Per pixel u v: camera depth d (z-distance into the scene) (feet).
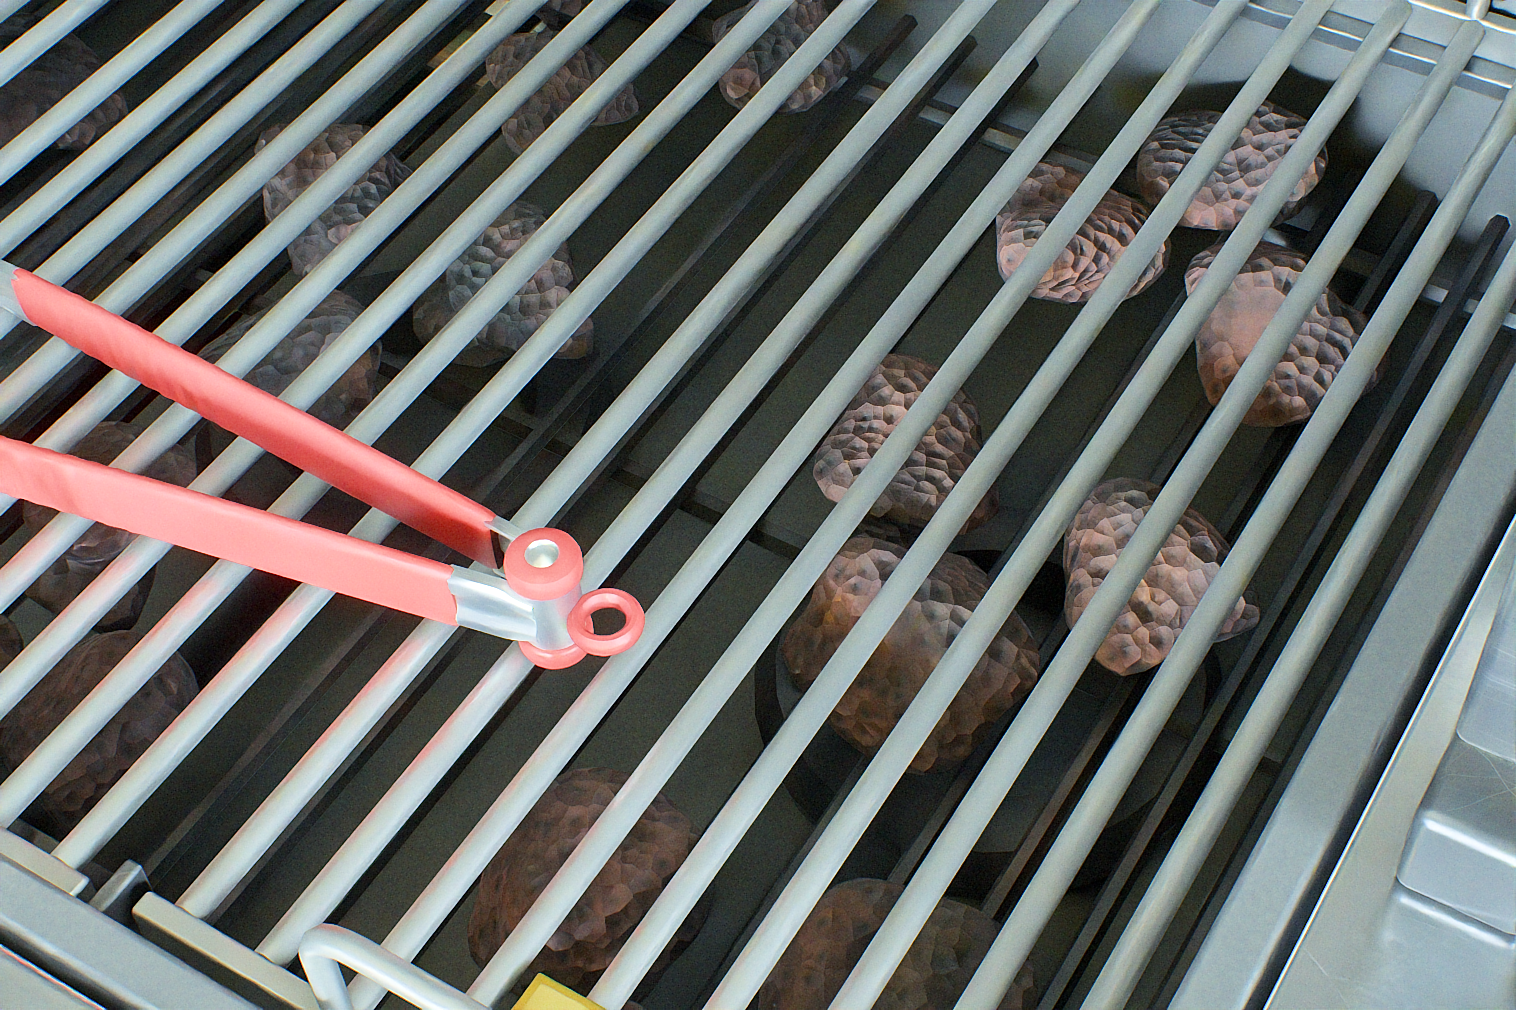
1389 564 1.876
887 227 1.835
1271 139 2.053
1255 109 1.917
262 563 1.574
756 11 2.017
